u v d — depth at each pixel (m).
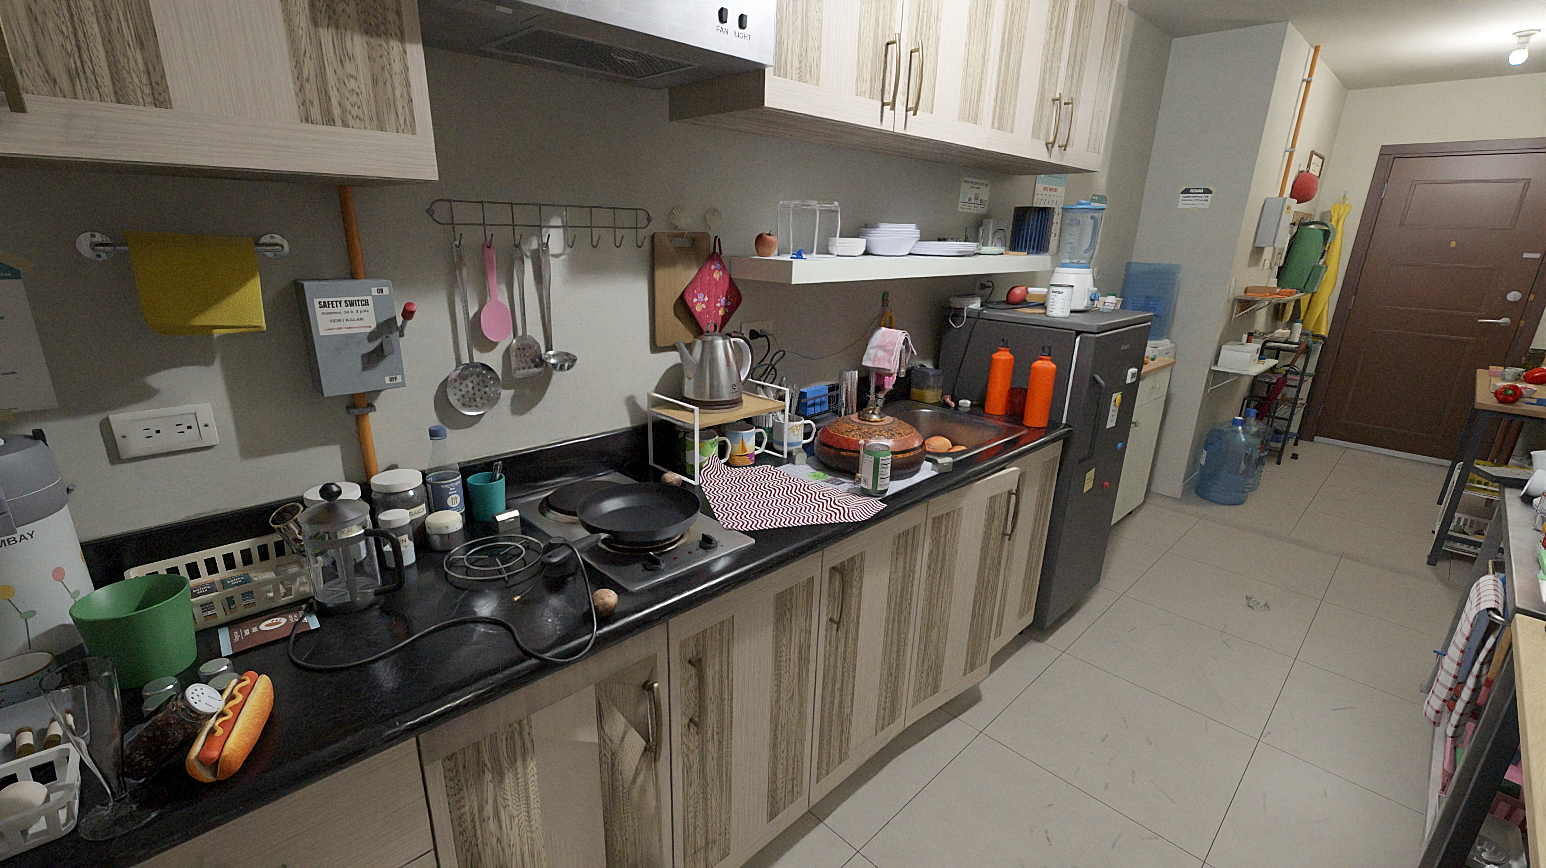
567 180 1.418
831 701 1.578
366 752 0.800
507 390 1.435
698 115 1.477
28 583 0.853
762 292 1.888
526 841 1.038
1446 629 2.654
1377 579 3.035
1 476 0.815
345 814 0.829
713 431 1.734
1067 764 1.924
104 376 0.996
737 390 1.667
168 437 1.058
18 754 0.738
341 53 0.848
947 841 1.670
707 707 1.266
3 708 0.794
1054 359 2.210
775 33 1.240
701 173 1.650
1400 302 4.599
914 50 1.596
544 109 1.350
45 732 0.784
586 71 1.344
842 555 1.464
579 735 1.062
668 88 1.531
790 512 1.452
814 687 1.519
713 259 1.710
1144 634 2.564
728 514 1.434
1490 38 3.352
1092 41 2.232
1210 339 3.649
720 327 1.783
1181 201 3.619
